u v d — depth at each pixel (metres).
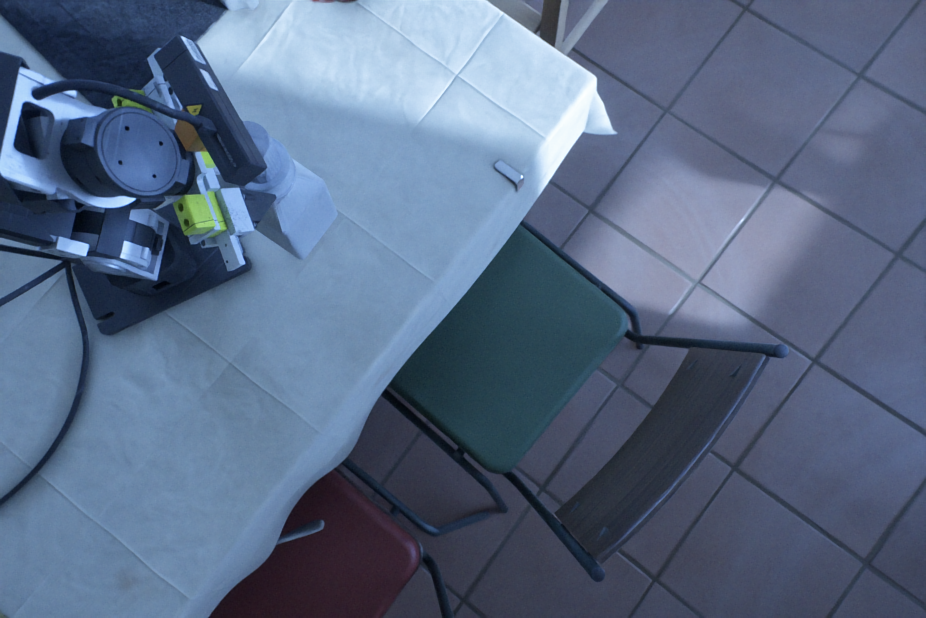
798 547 1.584
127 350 0.968
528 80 0.988
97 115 0.507
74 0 1.043
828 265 1.669
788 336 1.651
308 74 1.011
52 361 0.972
